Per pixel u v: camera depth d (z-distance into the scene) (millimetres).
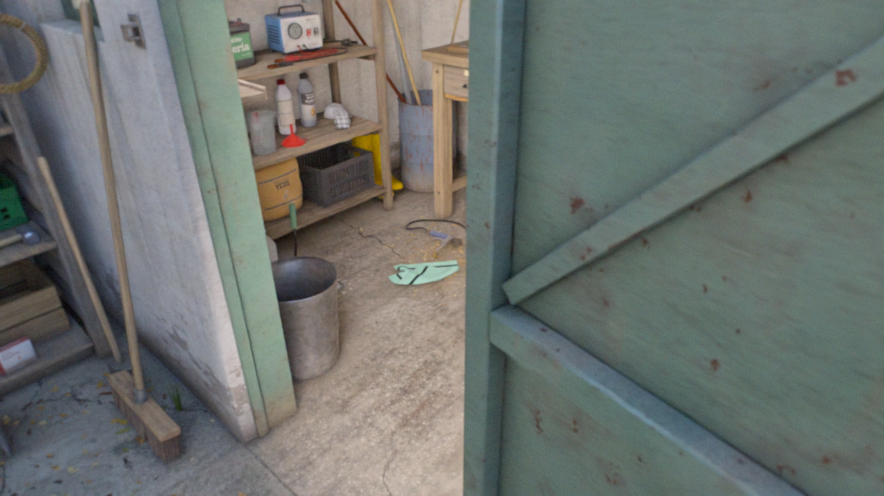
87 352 2275
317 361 2131
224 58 1417
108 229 2055
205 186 1481
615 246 576
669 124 507
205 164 1461
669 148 515
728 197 485
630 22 506
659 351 596
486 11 587
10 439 1928
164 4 1267
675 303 562
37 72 1728
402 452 1865
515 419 852
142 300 2104
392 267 2822
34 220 2193
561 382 678
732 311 515
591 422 717
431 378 2156
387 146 3169
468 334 808
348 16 3100
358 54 2827
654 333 594
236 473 1803
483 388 822
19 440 1924
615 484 717
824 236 434
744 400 534
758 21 424
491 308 753
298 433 1938
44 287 2297
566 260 635
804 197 437
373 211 3343
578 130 590
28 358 2108
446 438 1911
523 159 667
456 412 2009
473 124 658
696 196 487
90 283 1990
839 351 451
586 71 560
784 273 467
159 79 1330
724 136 472
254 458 1852
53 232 1988
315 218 2976
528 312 749
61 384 2152
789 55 415
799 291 462
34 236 1975
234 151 1520
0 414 2025
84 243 2388
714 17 448
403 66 3434
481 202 692
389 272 2784
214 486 1763
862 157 398
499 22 581
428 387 2116
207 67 1395
